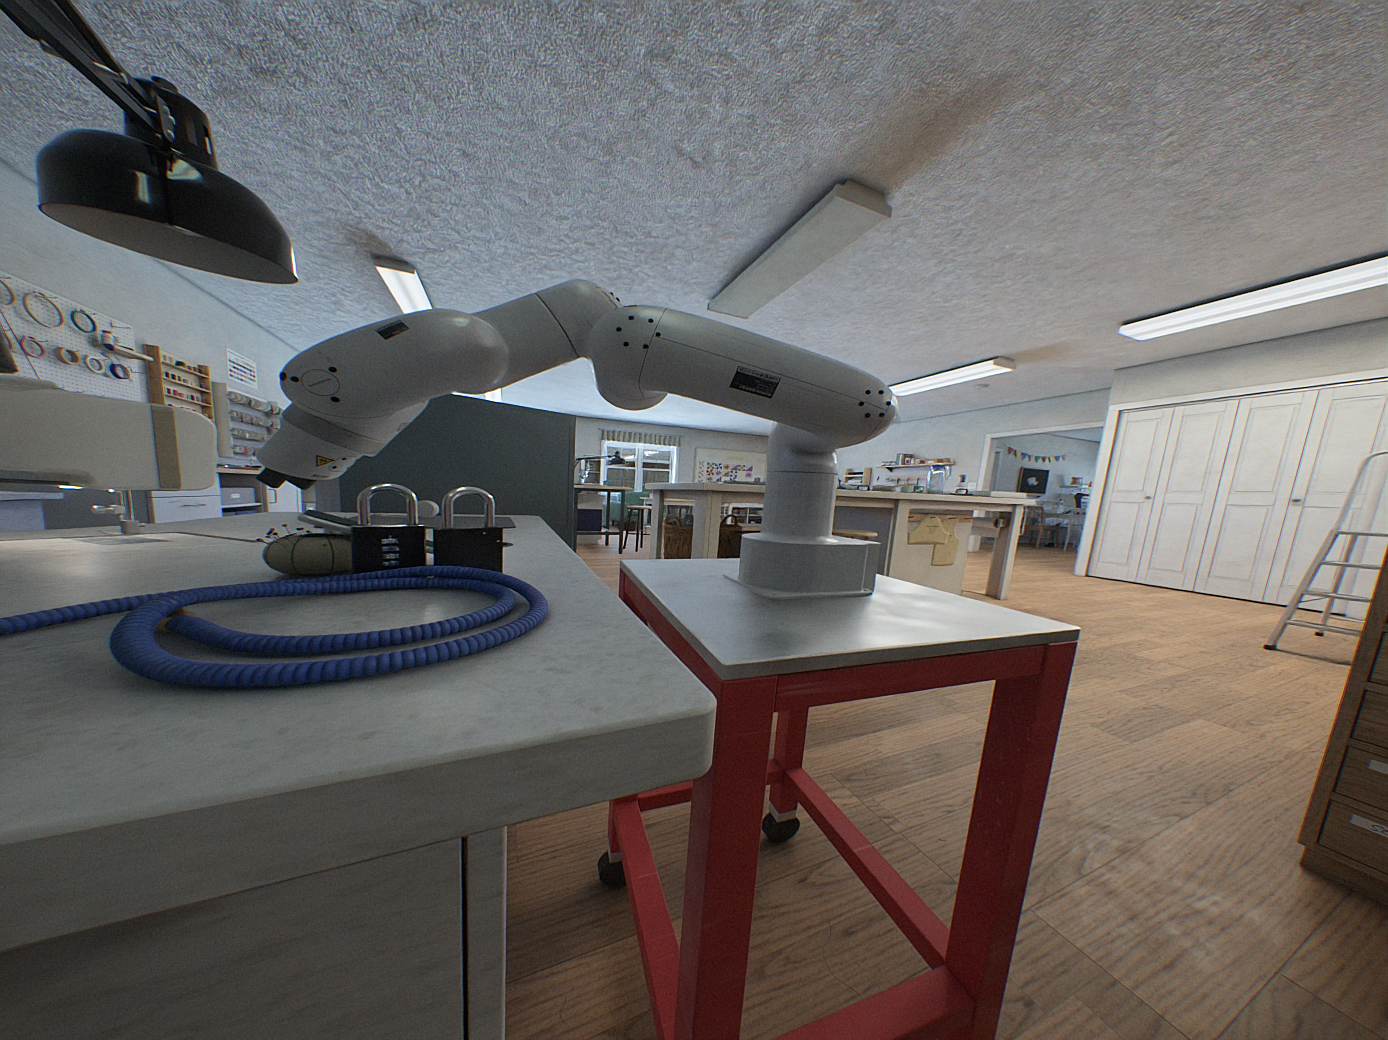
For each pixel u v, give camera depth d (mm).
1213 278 2345
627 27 1195
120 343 2343
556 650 219
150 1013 176
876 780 986
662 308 322
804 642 308
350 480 1210
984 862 414
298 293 3003
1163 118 1405
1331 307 2613
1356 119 1382
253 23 1224
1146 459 3742
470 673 188
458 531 349
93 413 434
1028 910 683
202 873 111
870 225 1897
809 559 443
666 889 694
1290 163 1564
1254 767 1097
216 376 3153
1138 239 2035
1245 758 1136
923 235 2070
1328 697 1547
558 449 1635
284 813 116
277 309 3304
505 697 168
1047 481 7639
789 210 1929
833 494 470
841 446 406
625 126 1520
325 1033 204
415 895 211
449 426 1365
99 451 440
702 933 292
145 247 503
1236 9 1095
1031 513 7118
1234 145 1497
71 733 134
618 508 7240
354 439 387
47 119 1590
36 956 160
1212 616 2708
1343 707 732
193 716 146
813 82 1331
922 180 1718
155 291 2607
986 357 3739
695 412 6797
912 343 3480
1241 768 1090
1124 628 2349
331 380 324
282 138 1635
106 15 1218
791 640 311
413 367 335
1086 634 2207
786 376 332
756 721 278
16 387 365
